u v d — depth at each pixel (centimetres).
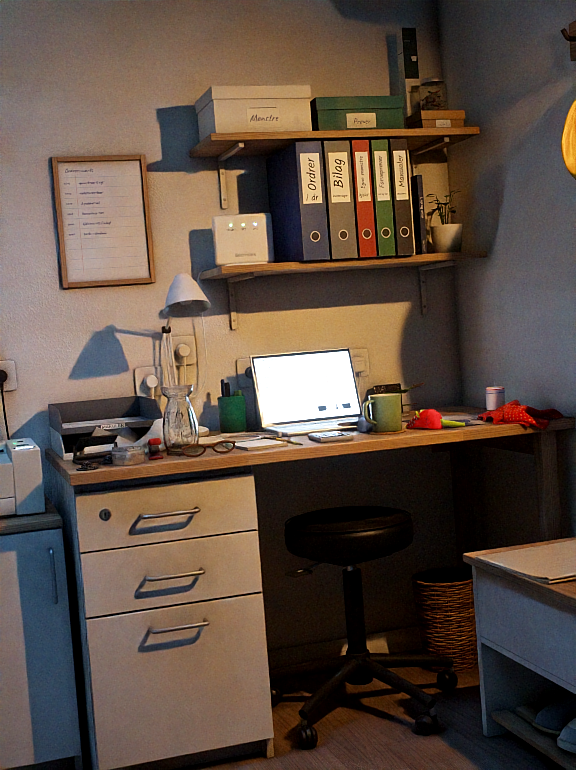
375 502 334.8
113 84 307.3
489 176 313.5
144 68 309.7
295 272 316.1
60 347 305.1
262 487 323.9
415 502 338.8
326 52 325.6
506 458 318.8
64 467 254.6
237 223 306.4
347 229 298.3
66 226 303.9
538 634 236.7
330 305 328.5
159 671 252.2
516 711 266.7
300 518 289.1
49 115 302.3
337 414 311.9
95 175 305.9
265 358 310.3
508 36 296.7
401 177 302.6
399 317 335.3
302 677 320.3
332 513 295.5
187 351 311.4
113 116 307.5
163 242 312.8
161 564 251.6
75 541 252.2
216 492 254.9
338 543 272.3
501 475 322.6
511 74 296.9
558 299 284.2
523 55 290.2
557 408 289.4
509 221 304.8
